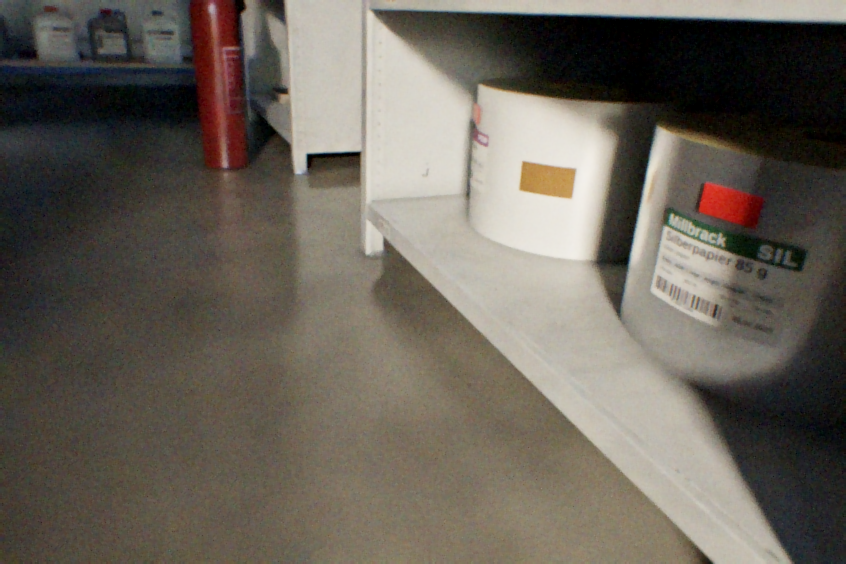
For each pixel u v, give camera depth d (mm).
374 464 690
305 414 770
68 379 817
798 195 536
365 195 1230
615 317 796
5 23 3089
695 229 619
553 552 587
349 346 931
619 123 897
